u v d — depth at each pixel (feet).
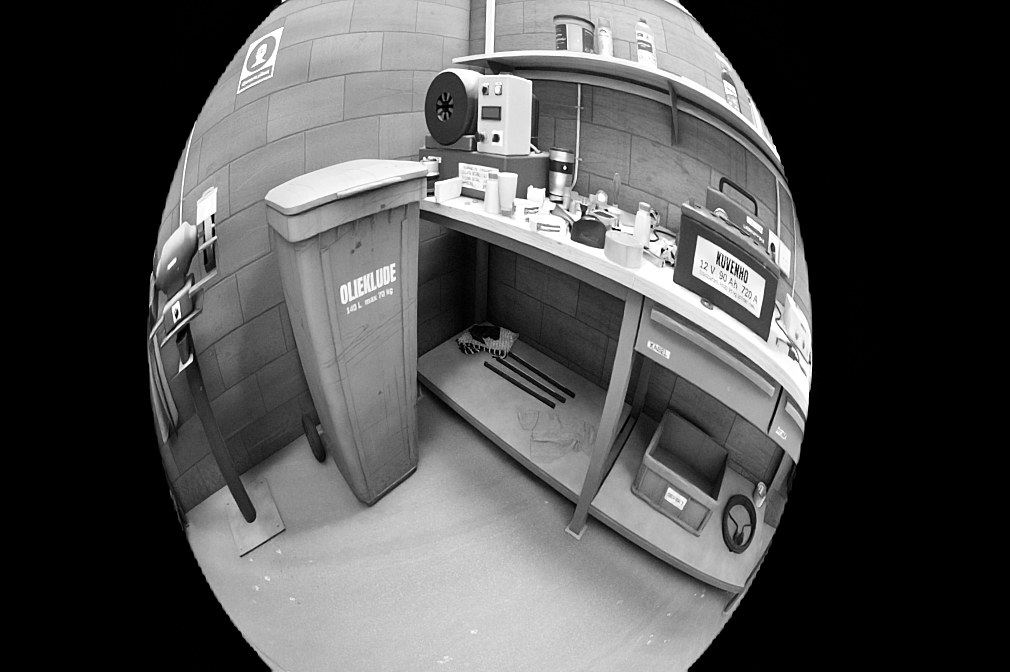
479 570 3.669
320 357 3.051
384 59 4.082
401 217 3.241
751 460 3.428
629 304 2.721
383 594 3.281
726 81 1.872
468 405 5.018
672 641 2.333
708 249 2.075
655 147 3.636
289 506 3.973
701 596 2.707
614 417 3.146
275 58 2.609
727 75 1.762
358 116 4.206
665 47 2.757
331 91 3.676
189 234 1.988
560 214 3.183
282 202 2.428
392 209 3.062
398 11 3.778
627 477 3.954
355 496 4.357
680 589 2.983
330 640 2.574
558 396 5.110
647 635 2.605
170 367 2.554
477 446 5.261
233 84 2.134
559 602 3.279
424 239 6.041
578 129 4.340
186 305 2.091
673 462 3.994
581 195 4.765
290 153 3.582
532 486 4.684
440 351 6.030
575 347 5.689
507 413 4.912
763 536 2.730
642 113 3.573
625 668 2.305
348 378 3.355
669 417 4.034
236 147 2.784
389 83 4.352
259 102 2.788
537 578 3.567
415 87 4.736
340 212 2.643
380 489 4.272
